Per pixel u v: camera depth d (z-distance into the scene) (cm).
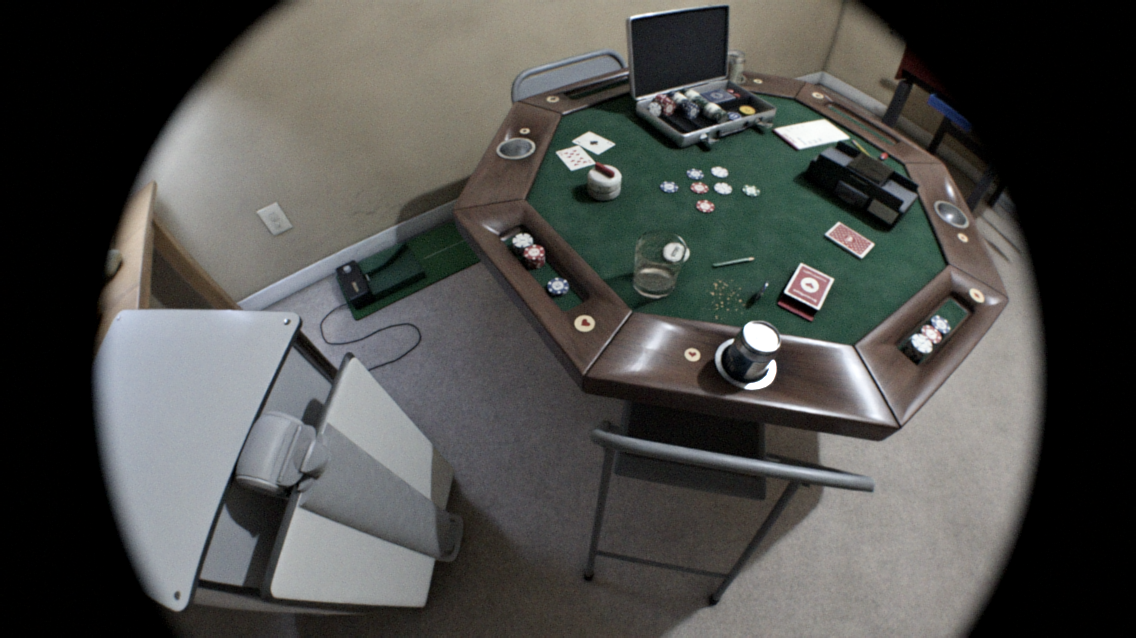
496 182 91.8
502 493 132.9
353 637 111.8
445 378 155.2
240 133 123.6
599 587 118.1
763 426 95.7
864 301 73.3
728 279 76.5
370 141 153.3
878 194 80.6
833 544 121.0
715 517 127.1
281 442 48.9
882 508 125.6
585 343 68.9
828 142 100.1
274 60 113.3
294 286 178.1
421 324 168.6
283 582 46.1
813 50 247.7
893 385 63.2
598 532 101.2
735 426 95.7
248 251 155.5
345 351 163.0
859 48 236.4
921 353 65.3
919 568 115.2
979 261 77.6
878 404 61.6
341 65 127.3
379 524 67.6
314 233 167.5
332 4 110.4
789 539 122.6
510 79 165.6
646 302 74.2
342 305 172.5
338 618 114.4
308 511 51.1
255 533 53.3
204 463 48.1
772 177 92.5
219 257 149.6
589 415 145.9
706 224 84.3
